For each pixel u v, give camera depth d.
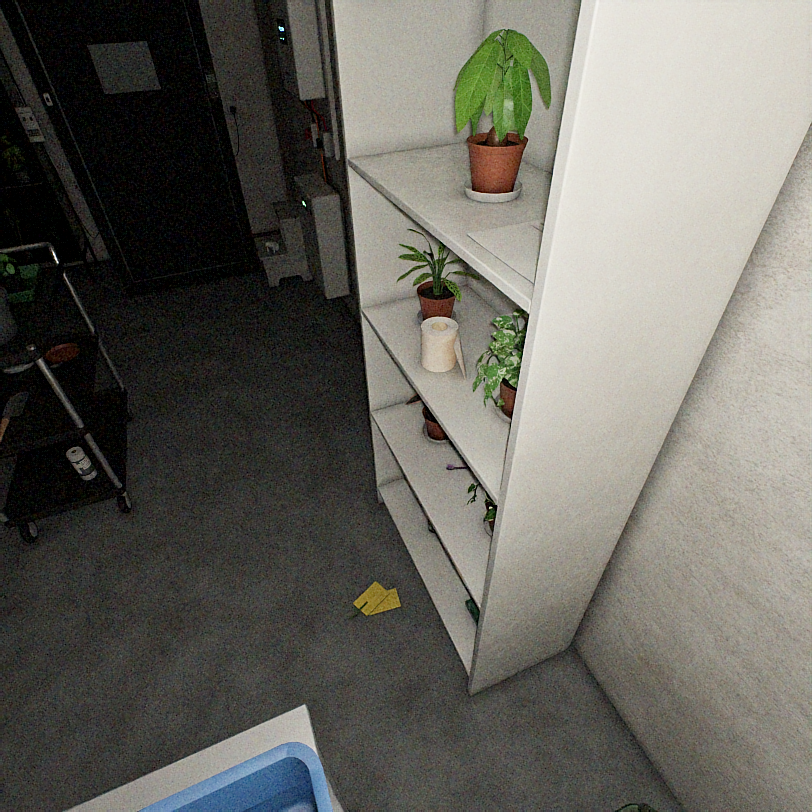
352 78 1.133
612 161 0.547
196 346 3.151
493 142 0.919
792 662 0.898
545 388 0.750
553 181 0.555
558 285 0.630
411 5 1.092
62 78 2.818
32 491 2.073
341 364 2.957
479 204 0.951
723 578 0.994
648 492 1.129
